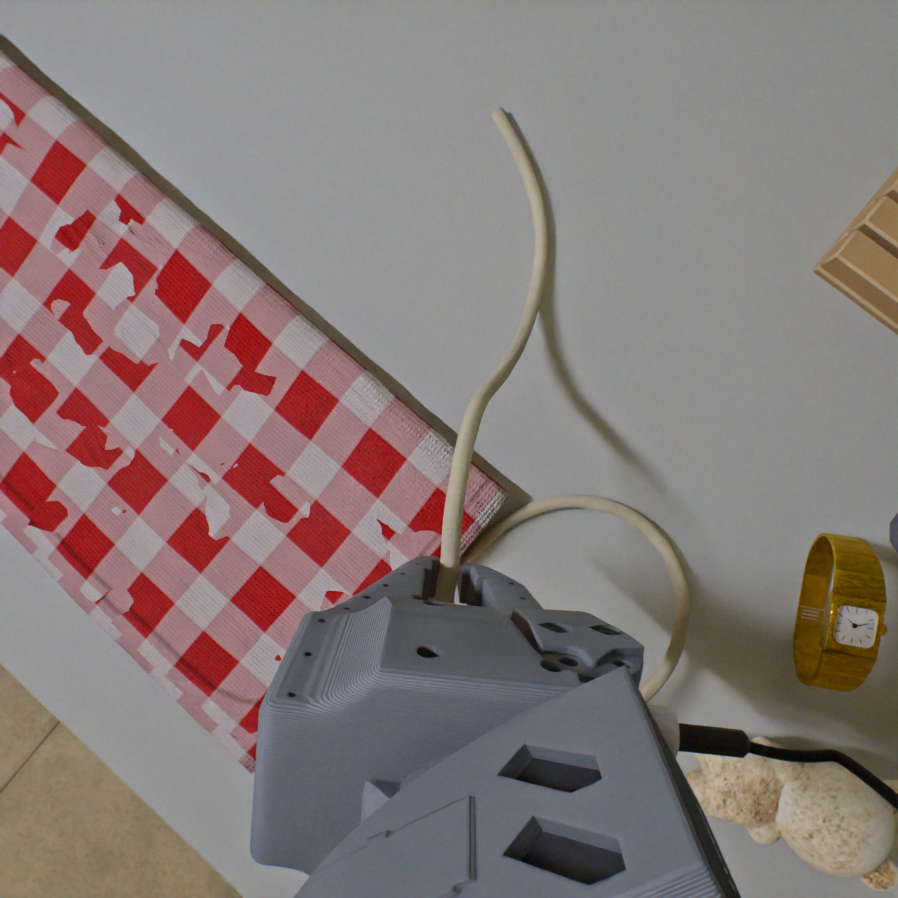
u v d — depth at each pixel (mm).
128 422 298
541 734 102
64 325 300
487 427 289
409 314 292
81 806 1088
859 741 275
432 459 277
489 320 288
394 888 87
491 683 114
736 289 277
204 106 300
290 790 117
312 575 289
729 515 279
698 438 280
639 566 283
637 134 281
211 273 287
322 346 283
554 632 132
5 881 1104
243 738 293
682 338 280
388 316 293
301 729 114
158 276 291
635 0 280
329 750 115
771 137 275
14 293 302
